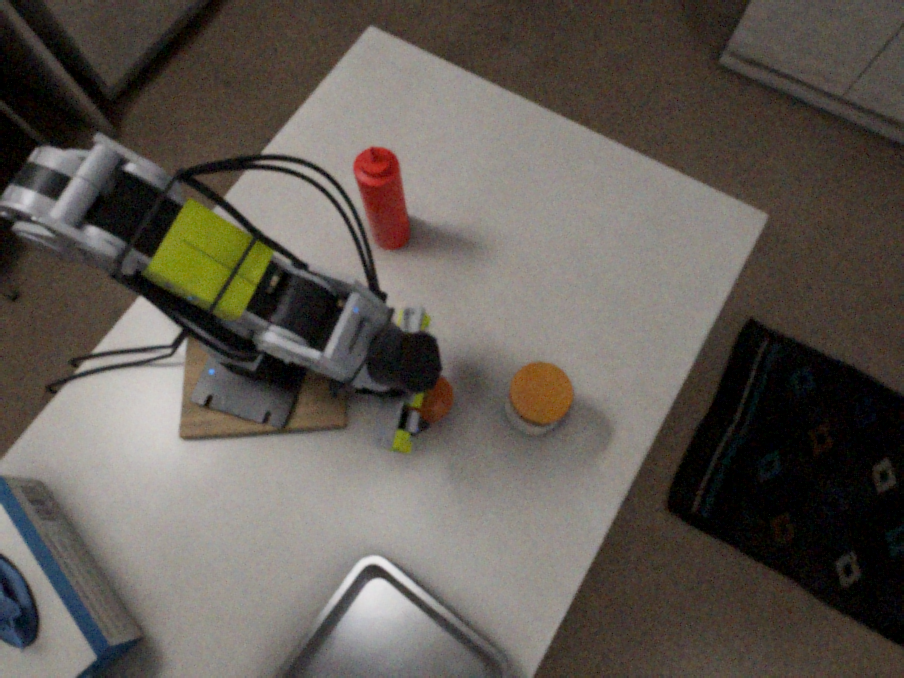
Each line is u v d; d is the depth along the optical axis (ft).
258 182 2.821
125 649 2.135
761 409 5.054
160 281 1.484
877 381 5.104
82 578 2.126
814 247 5.557
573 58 6.338
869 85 5.421
